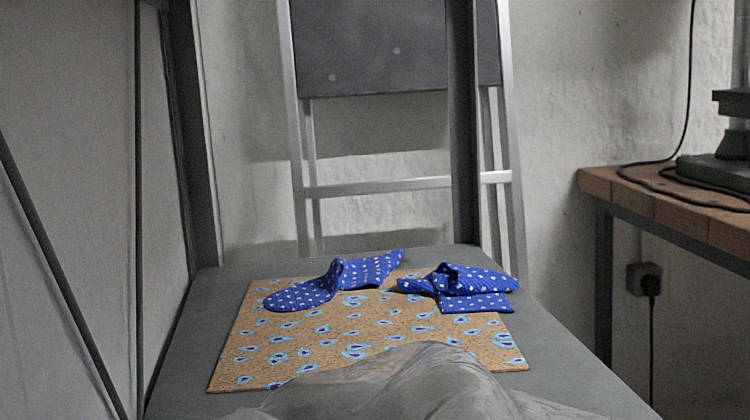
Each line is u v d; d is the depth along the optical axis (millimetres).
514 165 1350
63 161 476
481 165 1531
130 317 622
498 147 1528
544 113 1525
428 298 818
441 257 984
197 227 996
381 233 1533
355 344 702
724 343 1695
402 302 810
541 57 1501
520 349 674
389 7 1317
